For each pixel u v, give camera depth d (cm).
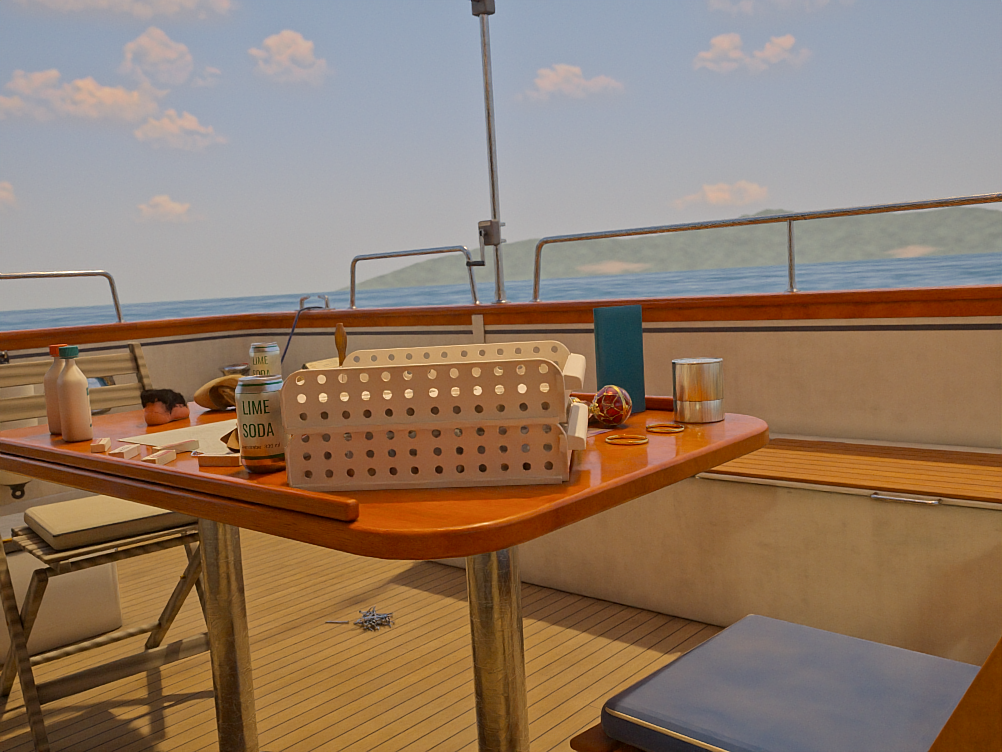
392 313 398.1
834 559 223.0
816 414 279.6
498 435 102.0
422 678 225.7
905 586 212.5
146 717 213.4
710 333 300.1
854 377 270.6
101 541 193.8
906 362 260.4
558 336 341.9
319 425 104.1
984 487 205.7
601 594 271.7
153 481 114.4
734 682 101.1
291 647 250.4
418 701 213.3
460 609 272.0
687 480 247.7
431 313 382.5
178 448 135.8
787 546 230.7
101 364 239.1
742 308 291.2
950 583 205.8
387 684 223.5
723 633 115.0
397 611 273.4
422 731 198.9
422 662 235.3
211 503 105.0
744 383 294.2
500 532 87.1
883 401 265.9
